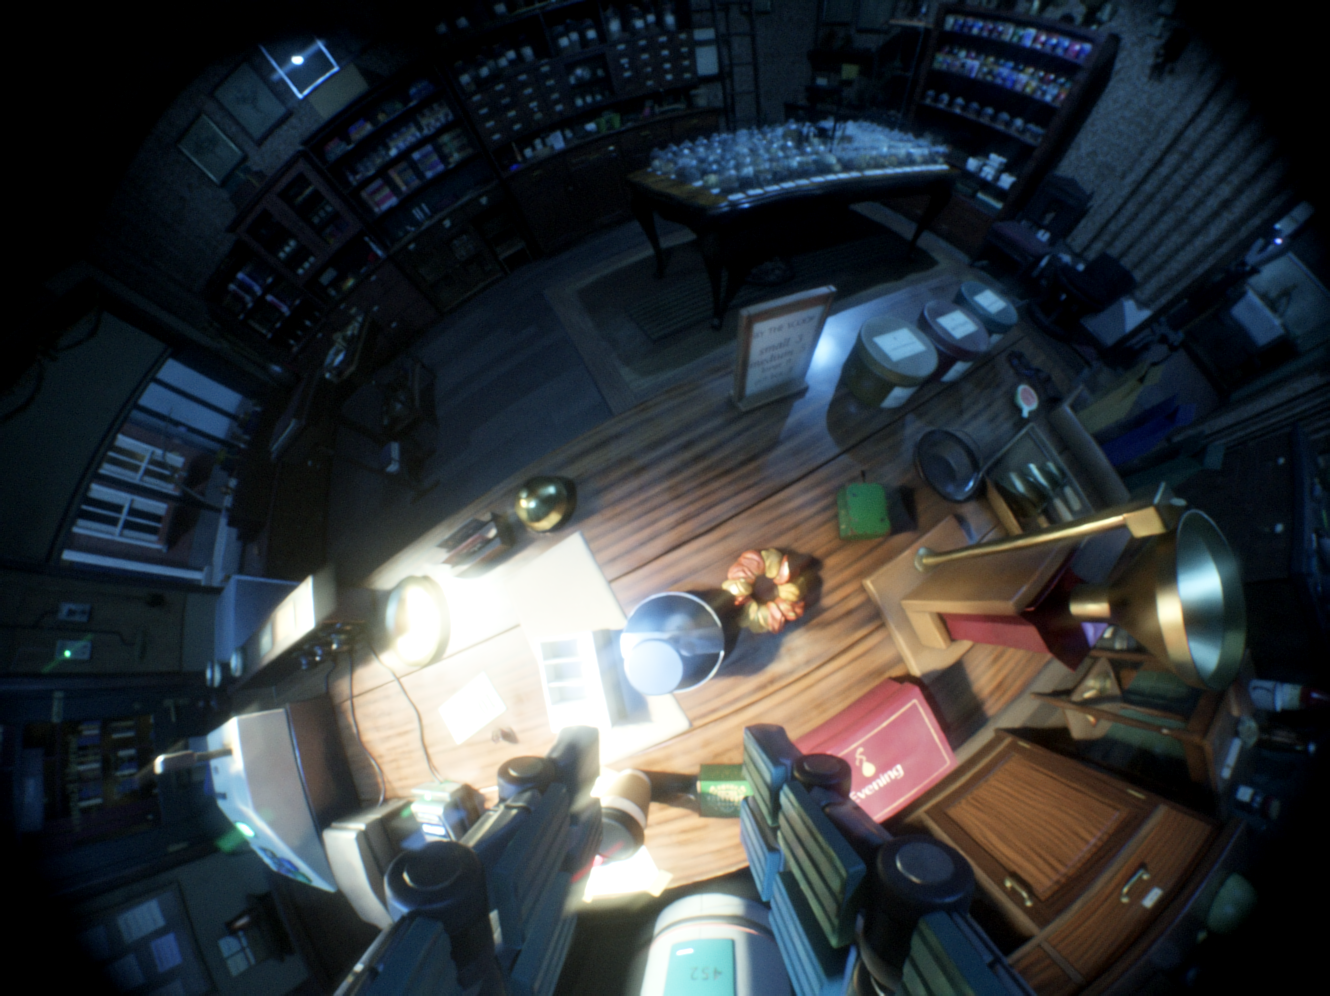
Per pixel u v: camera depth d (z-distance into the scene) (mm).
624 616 356
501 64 892
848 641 295
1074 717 503
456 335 2256
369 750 351
